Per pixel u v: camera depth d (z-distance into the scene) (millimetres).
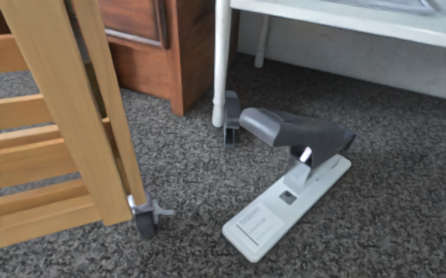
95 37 234
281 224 460
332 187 548
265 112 271
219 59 552
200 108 727
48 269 397
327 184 534
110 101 279
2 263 399
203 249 435
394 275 421
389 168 599
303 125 301
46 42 205
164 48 566
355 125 712
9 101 254
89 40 234
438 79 823
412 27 397
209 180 542
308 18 440
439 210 521
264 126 252
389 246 458
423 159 628
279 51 955
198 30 627
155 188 519
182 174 550
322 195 525
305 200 501
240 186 536
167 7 519
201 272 407
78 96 242
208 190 524
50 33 202
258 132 258
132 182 370
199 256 426
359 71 895
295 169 449
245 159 593
